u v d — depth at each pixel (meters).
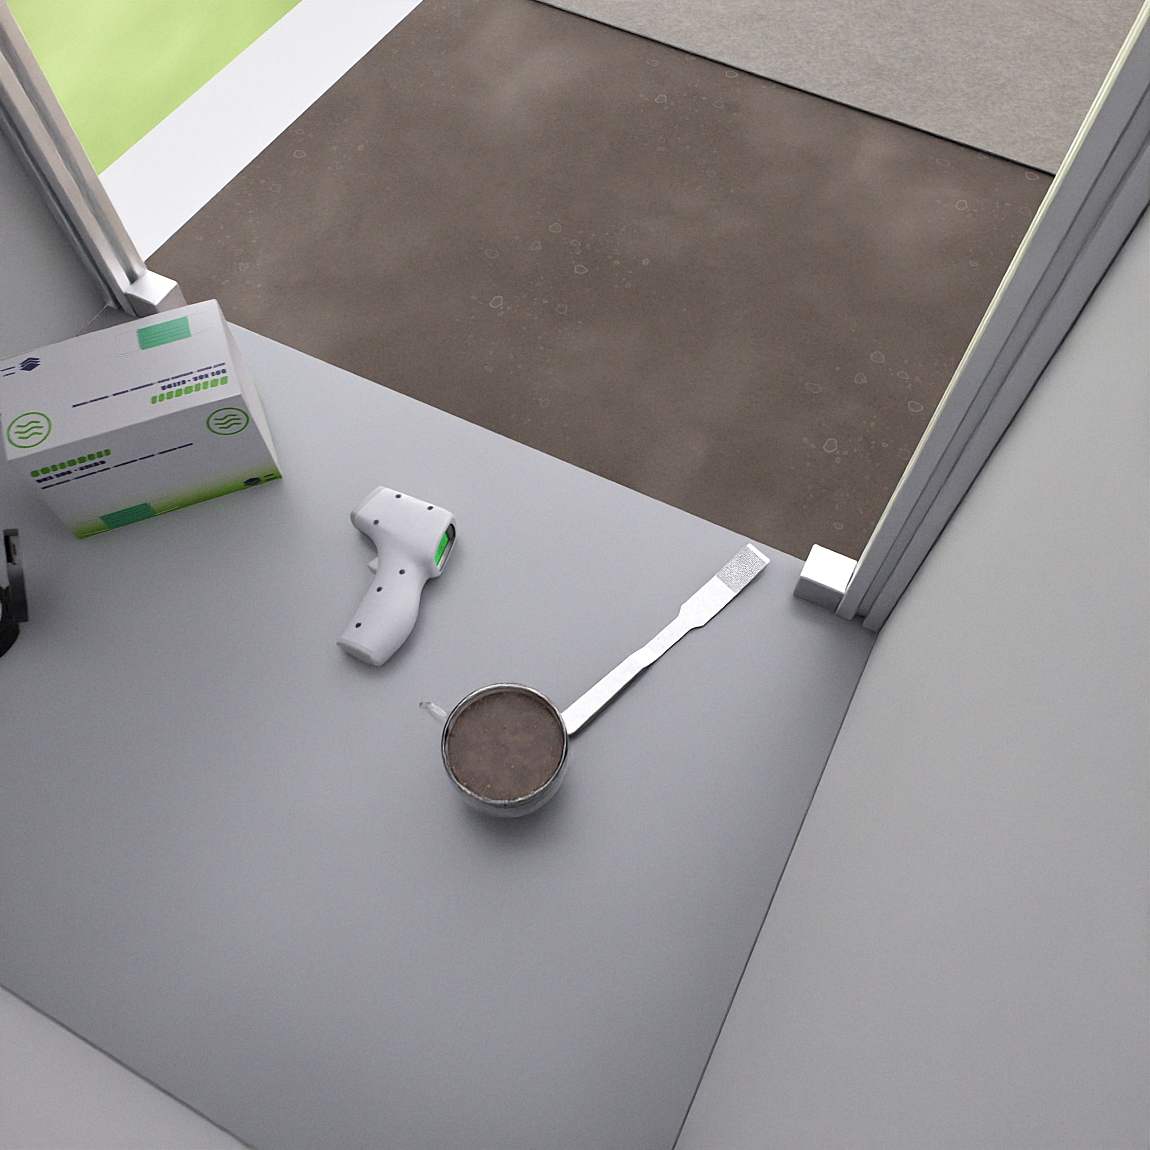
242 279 2.296
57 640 0.842
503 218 2.386
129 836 0.761
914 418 2.087
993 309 0.519
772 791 0.774
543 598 0.857
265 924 0.729
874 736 0.569
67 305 0.981
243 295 2.272
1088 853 0.187
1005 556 0.408
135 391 0.807
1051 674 0.265
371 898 0.737
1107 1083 0.143
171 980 0.711
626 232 2.360
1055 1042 0.166
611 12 2.762
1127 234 0.451
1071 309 0.496
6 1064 0.535
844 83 2.604
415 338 2.205
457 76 2.649
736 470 2.027
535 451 0.933
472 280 2.289
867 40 2.692
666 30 2.720
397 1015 0.698
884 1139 0.232
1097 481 0.309
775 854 0.750
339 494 0.911
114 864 0.751
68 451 0.793
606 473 2.026
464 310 2.244
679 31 2.718
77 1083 0.578
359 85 2.634
